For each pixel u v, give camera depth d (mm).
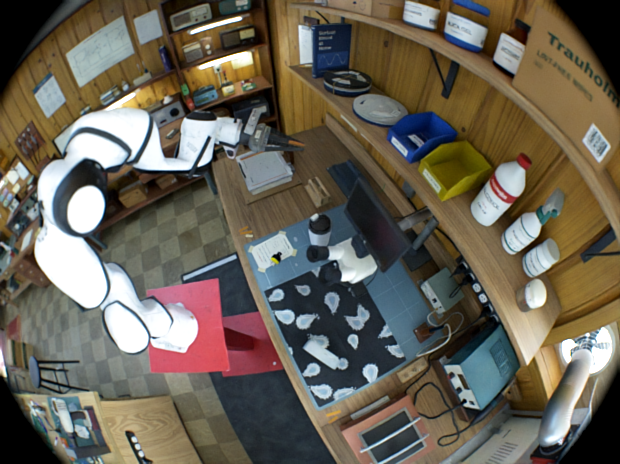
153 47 1209
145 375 1341
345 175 1077
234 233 947
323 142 1213
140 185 1862
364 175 1087
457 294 711
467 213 474
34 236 1163
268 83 1835
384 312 771
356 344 719
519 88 202
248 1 1096
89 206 220
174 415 1095
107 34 823
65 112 1065
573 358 253
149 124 333
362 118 648
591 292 227
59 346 1294
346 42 701
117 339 353
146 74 1294
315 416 601
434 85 529
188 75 1621
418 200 857
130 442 558
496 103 375
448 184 512
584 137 127
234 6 1094
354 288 661
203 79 1733
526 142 344
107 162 279
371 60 708
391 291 808
